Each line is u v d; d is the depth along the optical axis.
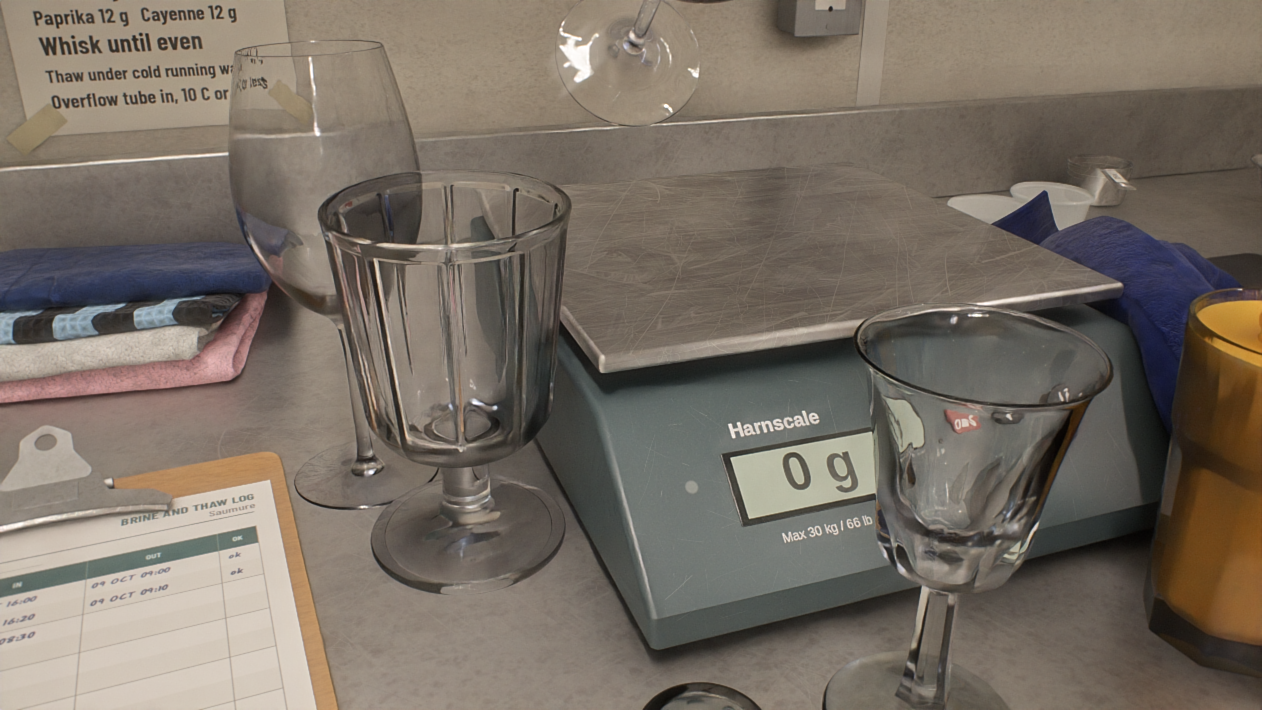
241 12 0.825
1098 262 0.571
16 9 0.769
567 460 0.497
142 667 0.405
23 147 0.807
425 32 0.884
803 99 1.037
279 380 0.658
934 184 1.072
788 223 0.616
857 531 0.440
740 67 0.999
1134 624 0.443
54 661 0.407
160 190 0.811
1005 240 0.591
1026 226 0.855
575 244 0.574
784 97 1.029
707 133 0.958
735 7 0.973
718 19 0.972
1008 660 0.422
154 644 0.418
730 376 0.469
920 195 0.679
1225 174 1.197
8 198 0.774
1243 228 0.995
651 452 0.434
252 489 0.529
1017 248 0.577
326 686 0.398
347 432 0.595
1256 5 1.197
